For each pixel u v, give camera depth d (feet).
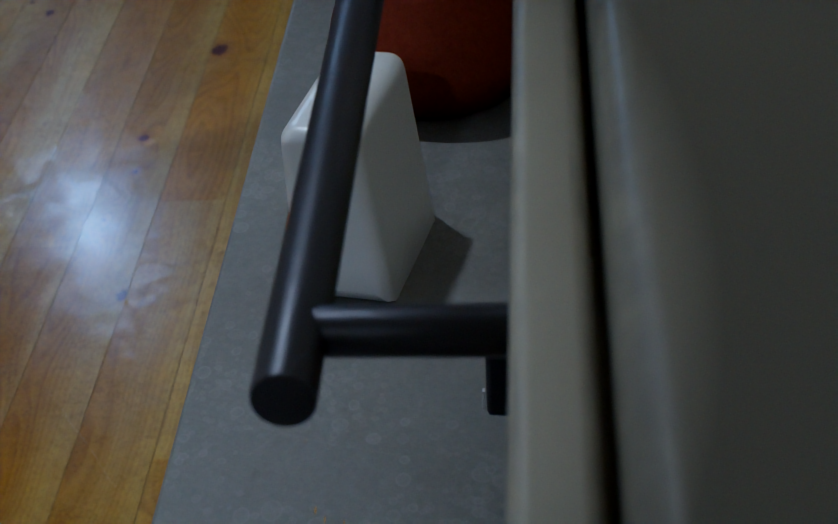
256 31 9.428
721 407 0.662
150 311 7.184
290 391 0.853
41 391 6.819
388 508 1.707
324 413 1.858
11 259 7.753
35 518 6.145
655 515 0.624
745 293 0.722
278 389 0.854
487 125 2.348
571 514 0.661
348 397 1.875
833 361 0.674
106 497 6.177
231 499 1.761
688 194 0.796
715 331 0.703
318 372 0.867
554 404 0.720
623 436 0.687
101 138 8.636
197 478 1.799
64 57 9.569
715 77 0.888
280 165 2.351
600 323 1.592
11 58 9.683
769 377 0.672
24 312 7.348
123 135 8.621
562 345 0.755
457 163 2.273
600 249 0.867
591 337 0.762
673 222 0.778
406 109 2.045
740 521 0.606
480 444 1.768
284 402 0.859
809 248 0.742
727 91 0.873
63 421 6.621
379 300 2.014
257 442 1.834
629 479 0.660
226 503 1.757
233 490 1.772
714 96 0.871
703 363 0.687
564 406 0.718
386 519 1.694
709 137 0.837
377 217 1.953
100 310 7.258
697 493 0.623
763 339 0.693
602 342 1.566
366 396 1.871
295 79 2.571
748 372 0.677
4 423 6.675
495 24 2.272
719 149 0.826
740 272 0.736
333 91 1.103
